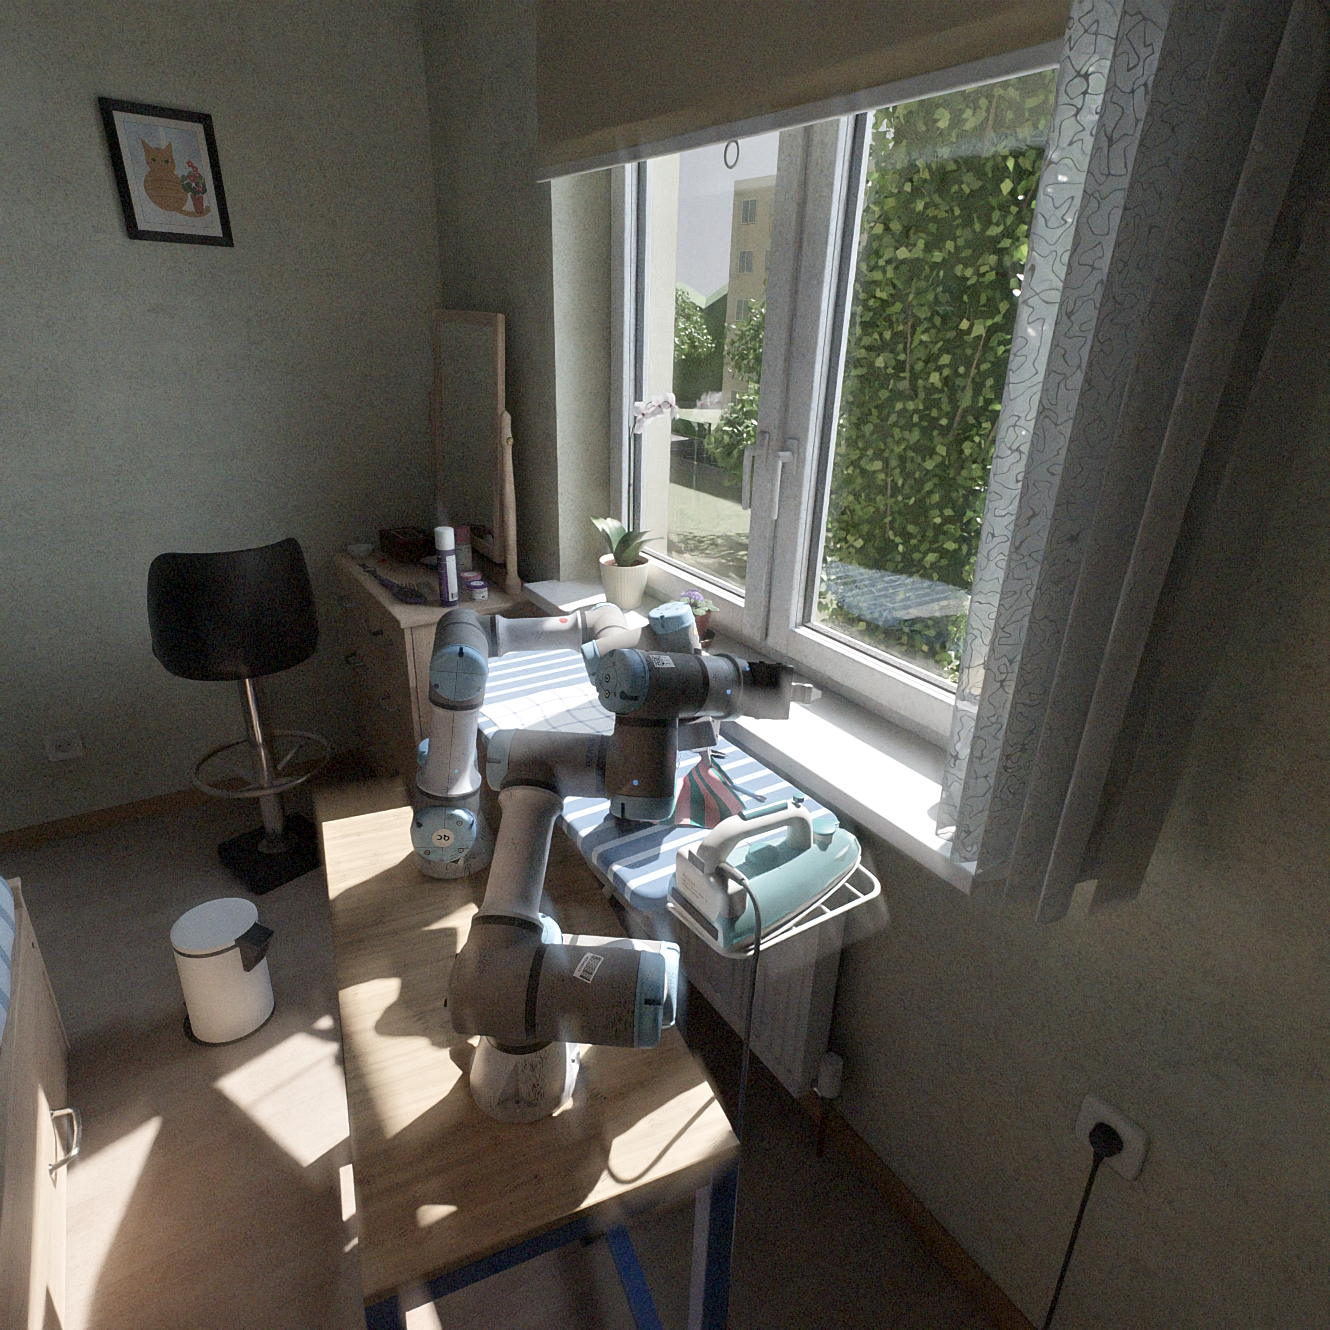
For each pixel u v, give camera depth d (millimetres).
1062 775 1015
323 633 2841
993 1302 1450
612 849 1159
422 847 1168
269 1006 1982
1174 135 707
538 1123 940
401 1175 882
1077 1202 1272
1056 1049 1246
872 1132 1652
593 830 1199
